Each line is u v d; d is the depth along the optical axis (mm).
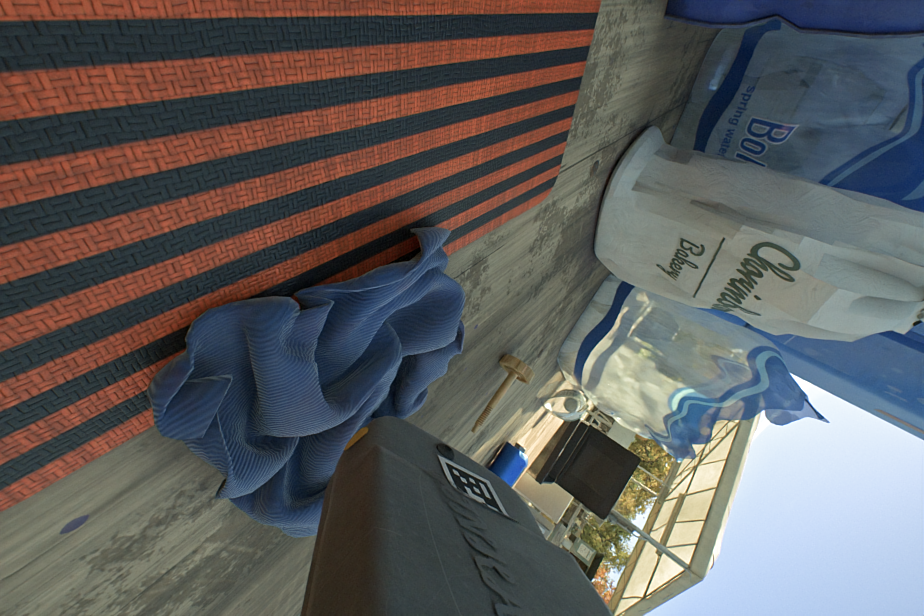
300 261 152
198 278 125
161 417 118
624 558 15614
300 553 267
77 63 83
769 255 341
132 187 101
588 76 262
